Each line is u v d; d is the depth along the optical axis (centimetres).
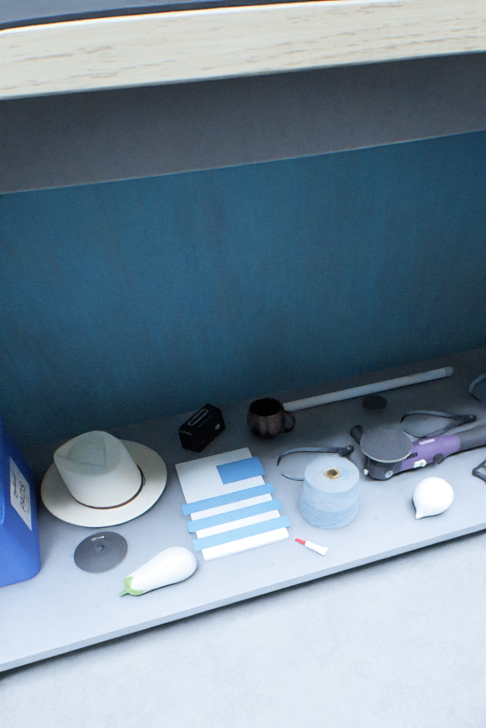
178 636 103.2
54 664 100.0
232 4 26.4
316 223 99.0
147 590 88.7
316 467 93.2
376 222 102.8
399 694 94.7
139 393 118.6
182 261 96.6
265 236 97.8
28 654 84.0
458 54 31.5
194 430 109.4
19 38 24.8
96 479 96.7
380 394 126.2
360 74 33.1
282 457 112.2
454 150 96.6
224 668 98.7
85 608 89.3
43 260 89.0
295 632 103.2
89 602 90.1
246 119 33.1
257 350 119.3
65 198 82.8
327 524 97.2
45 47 25.4
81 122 30.6
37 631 86.7
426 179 99.2
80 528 100.9
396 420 119.8
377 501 103.7
